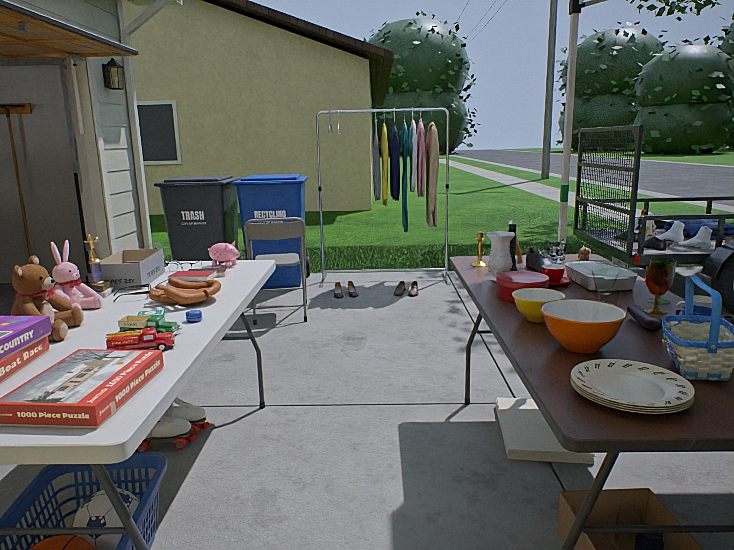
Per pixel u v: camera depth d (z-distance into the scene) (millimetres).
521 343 1656
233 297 2225
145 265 2432
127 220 5383
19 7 3071
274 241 5095
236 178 5430
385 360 3484
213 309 2070
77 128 4779
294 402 2950
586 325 1493
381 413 2809
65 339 1783
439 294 4936
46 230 5600
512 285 2057
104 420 1239
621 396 1261
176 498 2171
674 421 1187
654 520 1876
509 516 2023
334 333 3996
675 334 1501
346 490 2196
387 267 5967
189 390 3124
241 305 2166
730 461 2329
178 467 2380
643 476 2241
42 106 5327
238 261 2904
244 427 2703
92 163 4843
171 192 5008
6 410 1220
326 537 1938
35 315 1728
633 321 1828
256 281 2475
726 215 4174
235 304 2128
